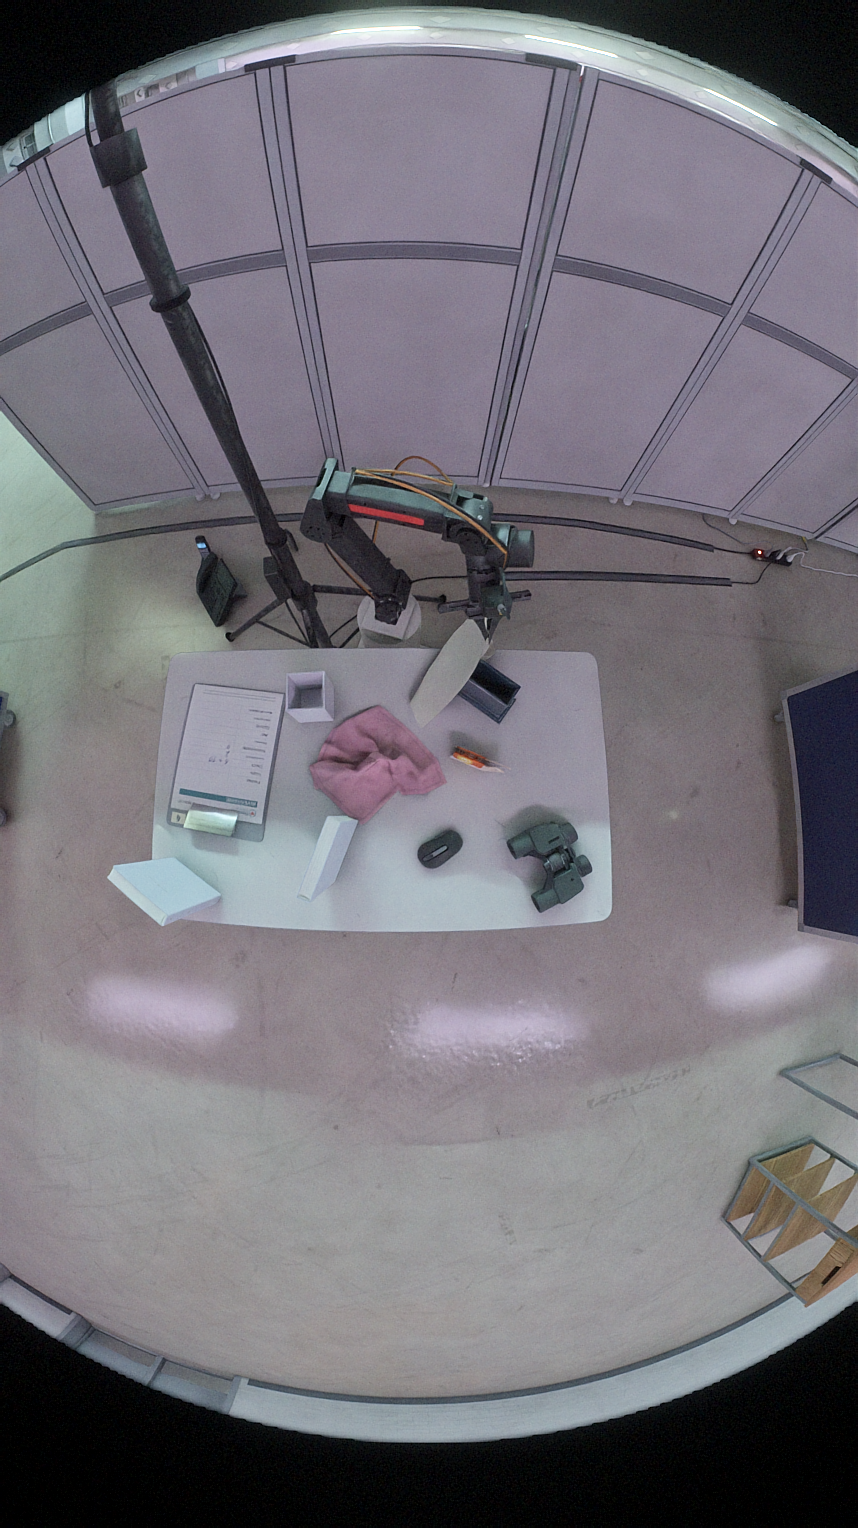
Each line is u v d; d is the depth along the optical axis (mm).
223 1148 1243
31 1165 1062
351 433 1548
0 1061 1213
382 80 292
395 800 861
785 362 971
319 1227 1164
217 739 869
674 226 635
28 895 1426
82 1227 983
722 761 1664
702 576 1856
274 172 537
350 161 540
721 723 1700
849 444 1218
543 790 876
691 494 1792
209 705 884
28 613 1702
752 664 1769
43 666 1647
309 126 416
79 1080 1253
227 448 537
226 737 871
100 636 1686
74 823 1509
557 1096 1356
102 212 488
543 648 1736
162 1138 1227
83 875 1467
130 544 1790
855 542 1862
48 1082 1227
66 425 1231
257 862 824
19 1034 1269
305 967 1446
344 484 587
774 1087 1335
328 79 270
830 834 1280
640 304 926
